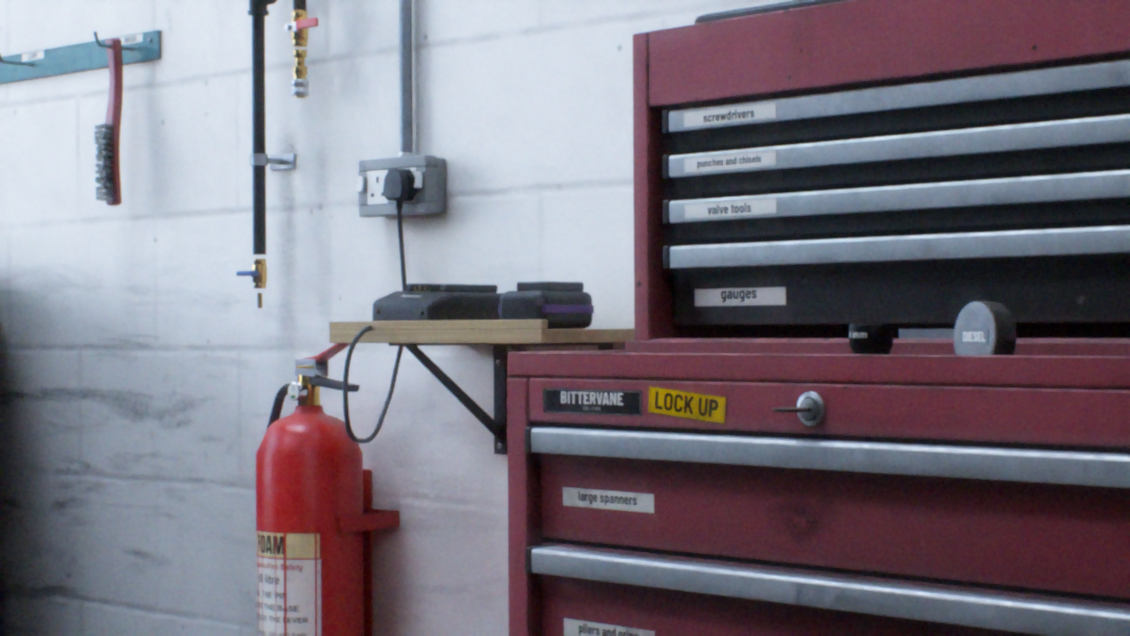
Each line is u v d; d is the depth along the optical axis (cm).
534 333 247.1
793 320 176.3
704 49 180.2
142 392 341.1
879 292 169.5
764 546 157.1
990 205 161.5
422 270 294.9
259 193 311.4
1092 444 134.7
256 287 311.4
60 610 357.5
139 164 341.7
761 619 157.3
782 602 151.9
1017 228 174.3
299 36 304.6
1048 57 154.4
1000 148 158.0
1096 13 151.4
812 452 149.8
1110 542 135.1
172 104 335.5
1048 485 138.5
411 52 294.8
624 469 168.2
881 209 166.4
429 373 293.9
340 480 290.5
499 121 284.3
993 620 138.3
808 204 172.0
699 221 181.2
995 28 157.9
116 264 346.1
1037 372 137.8
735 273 181.2
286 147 315.7
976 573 142.8
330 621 289.3
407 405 297.1
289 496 288.6
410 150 294.4
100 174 337.4
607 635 169.6
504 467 283.7
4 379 369.6
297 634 288.3
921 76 163.4
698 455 158.1
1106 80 151.2
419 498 295.3
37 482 362.4
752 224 179.7
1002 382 139.8
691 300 185.1
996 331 145.9
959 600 140.3
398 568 298.4
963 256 160.5
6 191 369.2
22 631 365.6
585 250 273.4
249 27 321.8
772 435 156.6
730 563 159.7
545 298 253.1
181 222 333.8
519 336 248.8
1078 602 136.8
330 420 293.5
